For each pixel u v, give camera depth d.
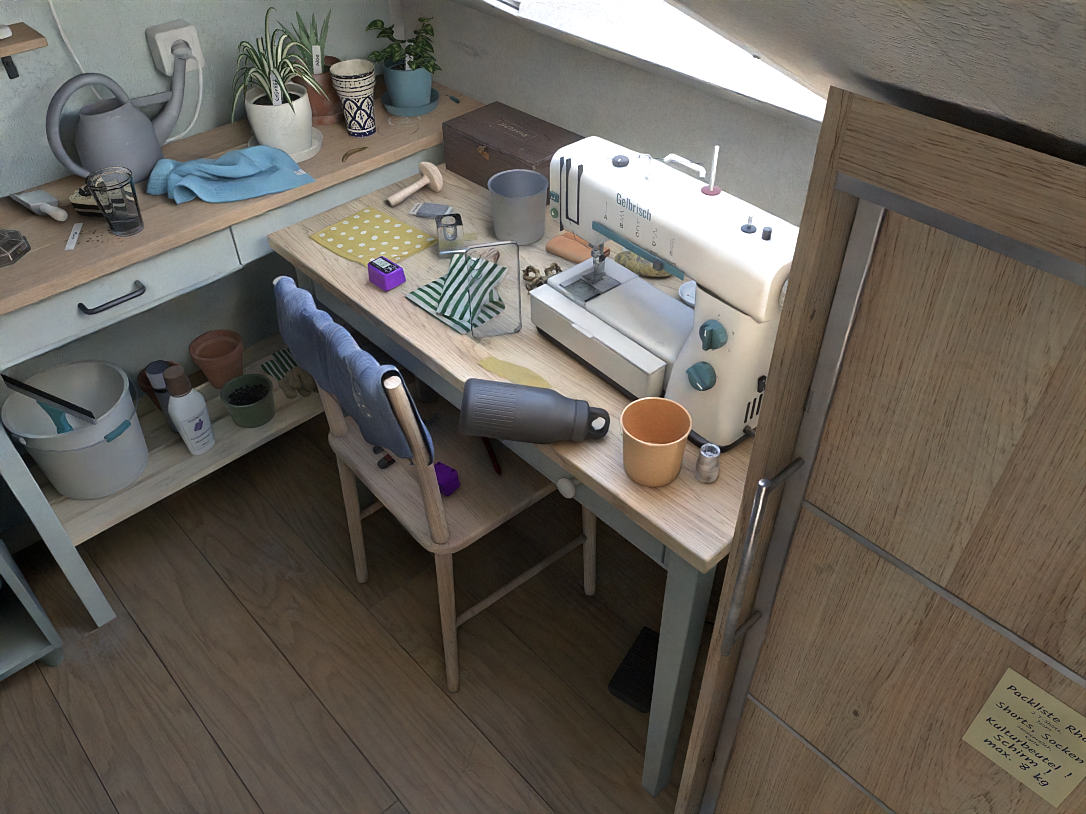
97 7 1.561
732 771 1.268
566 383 1.259
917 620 0.836
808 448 0.829
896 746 0.952
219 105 1.806
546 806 1.541
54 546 1.658
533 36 1.709
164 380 1.723
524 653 1.773
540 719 1.665
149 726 1.664
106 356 1.907
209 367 1.942
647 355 1.182
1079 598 0.688
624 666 1.709
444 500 1.491
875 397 0.746
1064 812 0.811
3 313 1.362
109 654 1.784
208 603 1.875
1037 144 0.570
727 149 1.484
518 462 1.557
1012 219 0.537
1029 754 0.808
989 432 0.678
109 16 1.582
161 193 1.597
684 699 1.350
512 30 1.746
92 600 1.785
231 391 1.926
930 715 0.886
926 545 0.782
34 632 1.735
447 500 1.491
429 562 1.951
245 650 1.787
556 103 1.751
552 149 1.608
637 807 1.538
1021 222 0.534
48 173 1.641
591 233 1.186
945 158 0.550
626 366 1.188
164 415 1.949
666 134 1.571
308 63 1.777
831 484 0.836
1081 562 0.672
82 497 1.751
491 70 1.855
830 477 0.832
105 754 1.624
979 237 0.563
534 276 1.470
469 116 1.724
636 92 1.577
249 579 1.922
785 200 1.444
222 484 2.139
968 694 0.831
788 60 0.647
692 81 1.316
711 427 1.123
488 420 1.106
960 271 0.633
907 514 0.781
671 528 1.052
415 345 1.333
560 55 1.678
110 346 1.902
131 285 1.517
